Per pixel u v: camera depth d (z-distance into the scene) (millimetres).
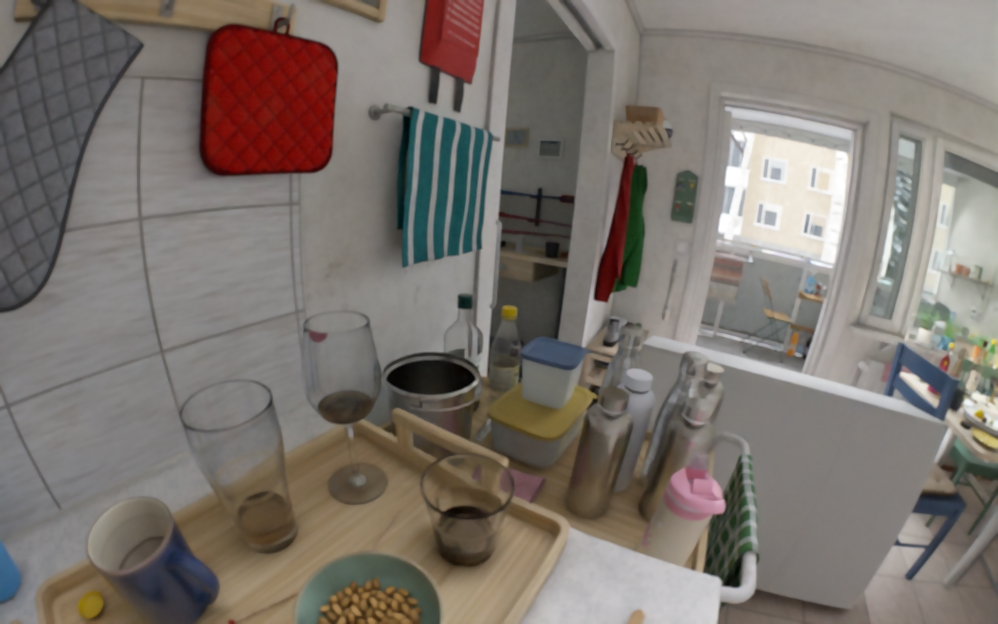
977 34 463
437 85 617
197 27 246
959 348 1290
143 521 194
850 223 1620
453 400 567
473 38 626
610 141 1651
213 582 177
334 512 335
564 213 2499
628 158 1635
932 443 655
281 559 265
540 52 2238
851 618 746
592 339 2206
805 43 1371
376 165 566
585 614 258
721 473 1030
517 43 2294
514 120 2487
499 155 858
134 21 184
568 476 627
